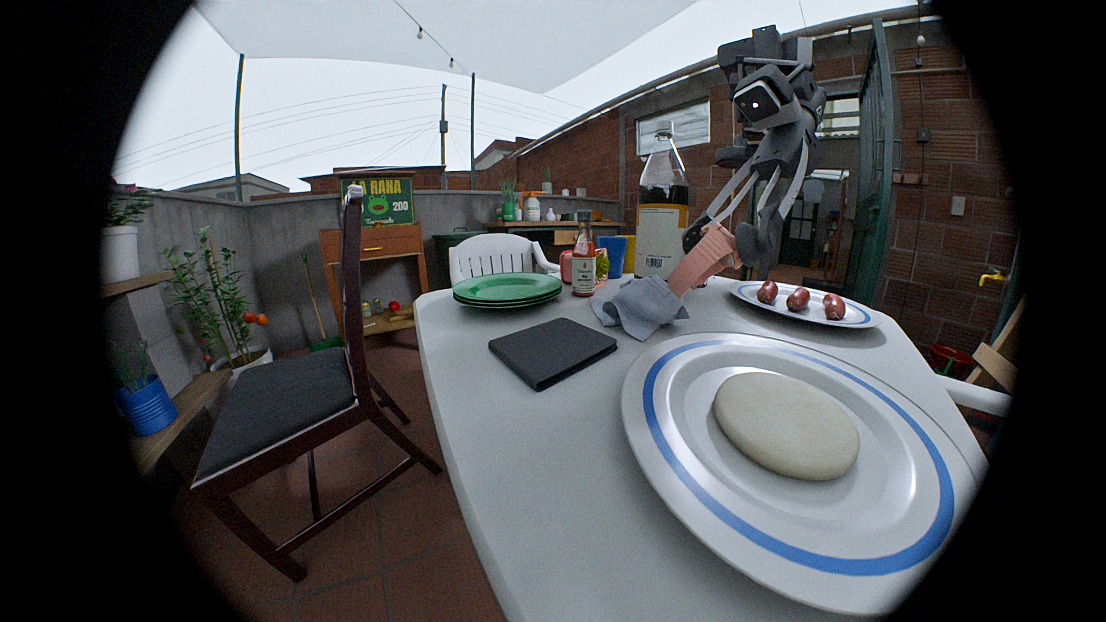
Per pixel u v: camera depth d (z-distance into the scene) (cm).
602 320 31.8
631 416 13.3
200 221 64.0
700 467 9.7
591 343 24.3
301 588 25.5
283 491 47.7
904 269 94.3
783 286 43.3
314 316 145.6
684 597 5.3
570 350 23.0
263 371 48.8
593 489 10.4
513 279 47.4
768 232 16.1
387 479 54.1
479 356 23.5
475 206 208.5
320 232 101.9
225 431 27.0
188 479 30.0
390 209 164.0
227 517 19.0
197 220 61.9
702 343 22.0
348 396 48.2
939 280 75.2
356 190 41.4
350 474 62.7
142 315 24.8
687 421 14.0
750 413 12.5
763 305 32.1
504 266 111.4
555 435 14.1
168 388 29.6
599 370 21.3
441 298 42.6
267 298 121.8
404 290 186.5
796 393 13.4
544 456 12.5
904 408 8.8
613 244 54.8
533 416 15.8
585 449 13.0
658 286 28.6
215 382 43.3
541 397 17.8
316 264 141.4
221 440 24.9
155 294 30.0
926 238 79.9
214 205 73.7
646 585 5.9
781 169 19.7
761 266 71.2
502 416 15.7
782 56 18.9
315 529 34.3
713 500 7.8
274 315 126.3
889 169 60.5
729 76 26.0
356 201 40.8
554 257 271.8
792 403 12.6
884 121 56.6
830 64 101.5
